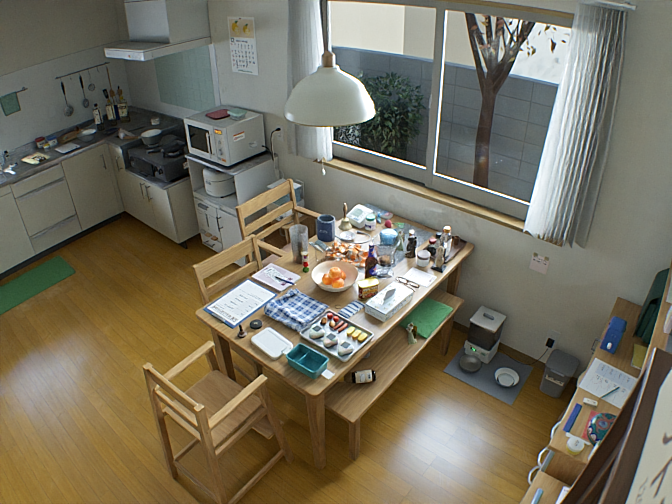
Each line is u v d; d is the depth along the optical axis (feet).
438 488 7.168
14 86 11.867
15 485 6.909
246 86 11.102
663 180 6.086
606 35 5.520
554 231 7.473
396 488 7.207
